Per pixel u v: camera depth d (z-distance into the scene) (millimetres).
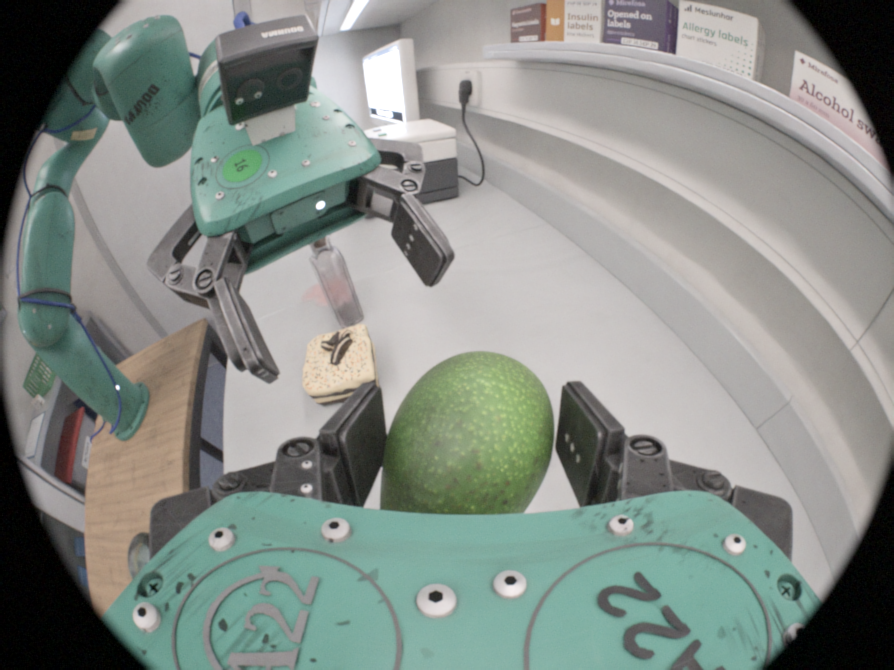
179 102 114
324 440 71
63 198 101
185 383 347
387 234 535
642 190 336
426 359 339
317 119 122
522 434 90
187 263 1008
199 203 90
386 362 338
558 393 300
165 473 240
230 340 92
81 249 563
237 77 66
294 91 94
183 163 739
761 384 215
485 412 91
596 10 188
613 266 422
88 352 195
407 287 427
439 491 82
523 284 420
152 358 382
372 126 1078
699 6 87
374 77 750
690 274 309
